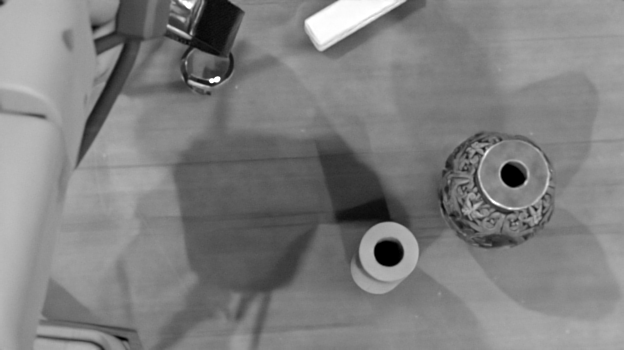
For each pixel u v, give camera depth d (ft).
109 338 1.032
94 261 1.430
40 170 0.686
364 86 1.474
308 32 1.468
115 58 1.040
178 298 1.423
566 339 1.420
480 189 1.246
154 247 1.434
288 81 1.474
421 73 1.478
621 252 1.440
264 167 1.454
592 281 1.433
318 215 1.444
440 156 1.459
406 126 1.466
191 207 1.444
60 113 0.699
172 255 1.433
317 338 1.416
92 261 1.430
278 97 1.470
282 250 1.435
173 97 1.469
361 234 1.440
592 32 1.491
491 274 1.433
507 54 1.484
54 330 1.021
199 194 1.447
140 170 1.451
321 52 1.482
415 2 1.495
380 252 1.421
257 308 1.422
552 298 1.429
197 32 1.263
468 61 1.482
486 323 1.422
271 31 1.486
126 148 1.456
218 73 1.475
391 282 1.273
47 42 0.698
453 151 1.317
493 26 1.491
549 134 1.466
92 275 1.427
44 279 0.703
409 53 1.483
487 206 1.254
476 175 1.255
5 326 0.634
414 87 1.475
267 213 1.443
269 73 1.476
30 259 0.664
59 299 1.421
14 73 0.680
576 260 1.437
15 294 0.646
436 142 1.462
